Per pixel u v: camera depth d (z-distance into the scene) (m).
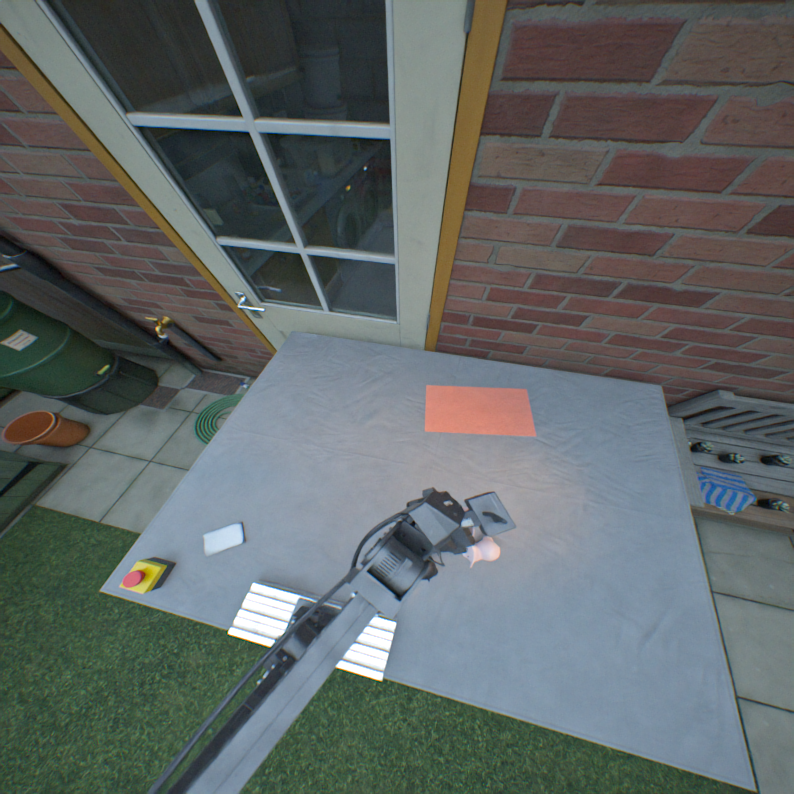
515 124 0.489
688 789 1.050
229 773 0.227
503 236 0.684
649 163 0.500
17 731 1.157
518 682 0.610
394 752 1.111
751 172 0.483
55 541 1.547
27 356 1.414
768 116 0.421
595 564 0.728
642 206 0.564
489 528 0.409
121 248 1.035
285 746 1.124
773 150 0.453
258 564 0.739
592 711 0.584
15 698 1.211
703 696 0.594
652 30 0.373
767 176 0.484
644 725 0.573
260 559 0.746
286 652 0.482
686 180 0.512
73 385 1.668
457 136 0.519
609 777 1.068
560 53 0.407
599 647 0.639
